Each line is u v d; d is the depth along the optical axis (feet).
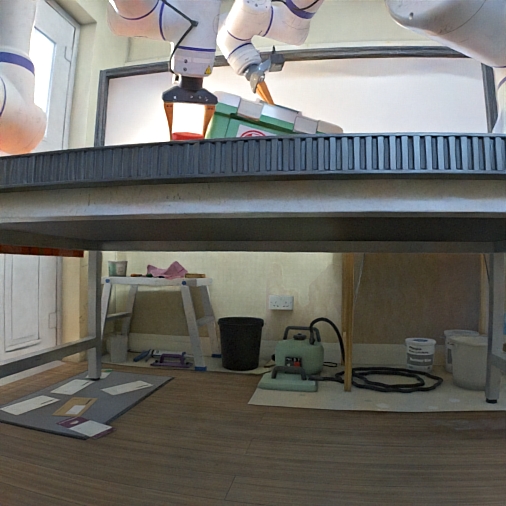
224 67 5.990
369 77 5.602
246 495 3.024
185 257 8.299
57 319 7.095
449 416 4.649
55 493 2.840
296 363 6.538
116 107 6.288
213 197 1.541
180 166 1.440
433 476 3.224
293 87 5.792
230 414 4.869
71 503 2.731
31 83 2.809
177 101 2.918
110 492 2.953
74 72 7.409
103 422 4.379
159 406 5.072
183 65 2.712
